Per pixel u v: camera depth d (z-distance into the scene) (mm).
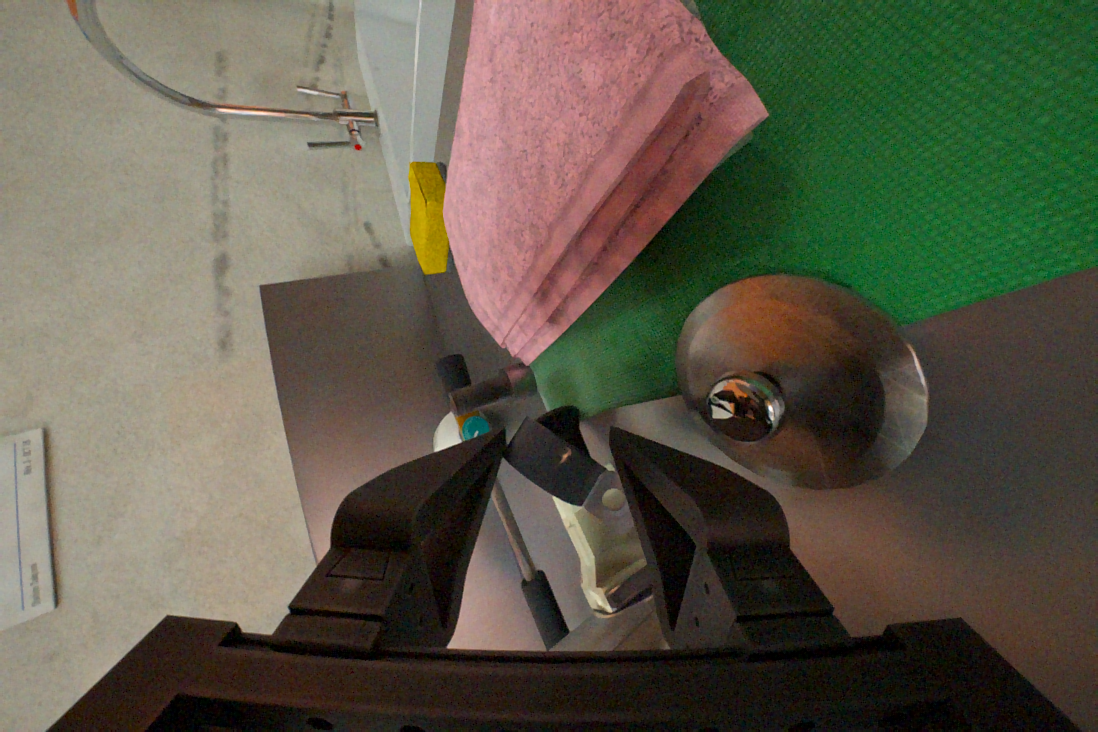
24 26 414
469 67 151
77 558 293
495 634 413
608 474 129
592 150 93
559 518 267
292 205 520
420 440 459
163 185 439
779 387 82
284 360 412
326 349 440
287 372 409
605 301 149
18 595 265
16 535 276
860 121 61
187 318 405
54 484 302
